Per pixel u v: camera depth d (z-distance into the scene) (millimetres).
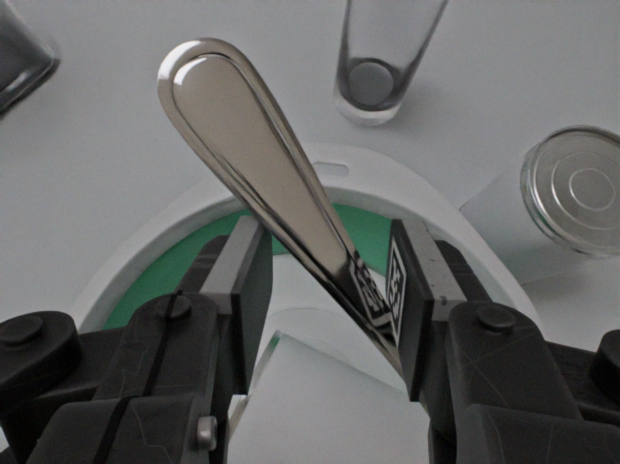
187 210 226
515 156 355
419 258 76
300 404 197
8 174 328
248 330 73
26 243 312
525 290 322
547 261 245
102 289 211
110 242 316
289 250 89
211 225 250
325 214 91
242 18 383
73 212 321
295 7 389
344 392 207
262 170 88
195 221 234
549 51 390
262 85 88
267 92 89
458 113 365
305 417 195
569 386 52
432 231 238
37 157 333
